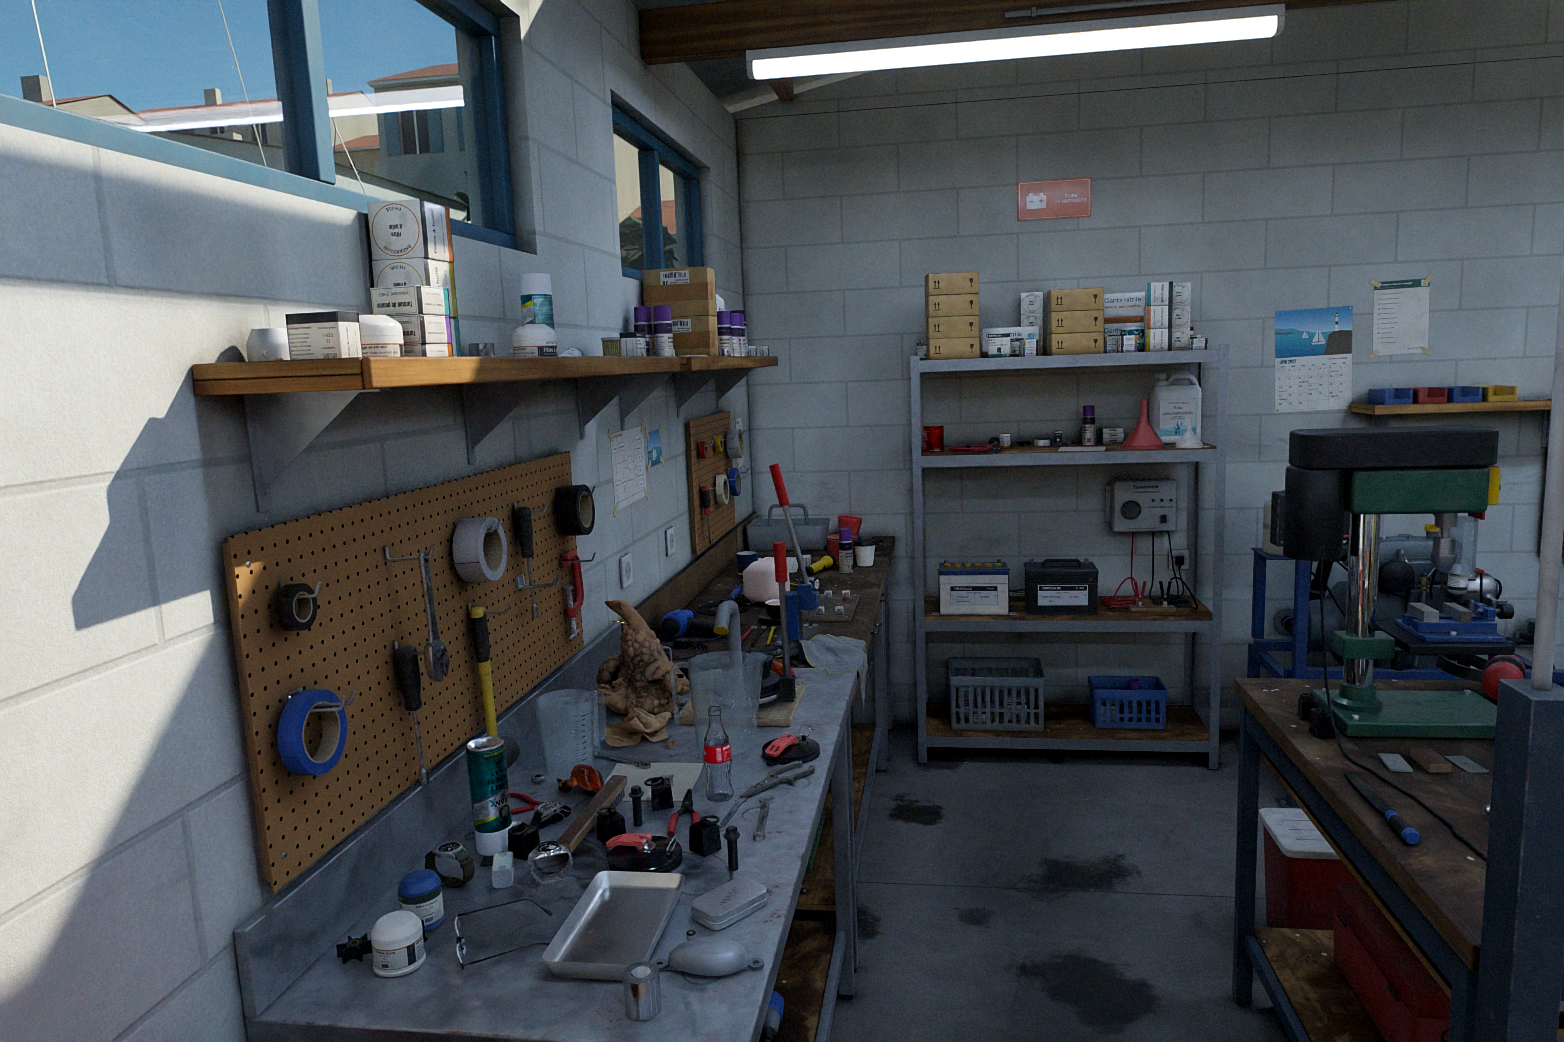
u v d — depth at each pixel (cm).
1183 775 406.7
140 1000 112.5
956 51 291.5
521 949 141.7
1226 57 410.2
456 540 178.3
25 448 99.5
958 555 457.6
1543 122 397.0
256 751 128.8
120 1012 109.8
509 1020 126.2
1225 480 392.5
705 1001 128.5
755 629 307.4
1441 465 208.4
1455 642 213.2
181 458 119.8
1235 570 440.6
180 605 119.3
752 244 450.0
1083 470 443.7
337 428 150.5
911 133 432.8
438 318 145.2
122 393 111.3
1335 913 244.7
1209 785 396.5
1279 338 423.4
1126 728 426.3
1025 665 452.1
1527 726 126.4
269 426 131.8
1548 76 394.3
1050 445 434.7
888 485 457.5
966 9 289.0
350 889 148.9
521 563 209.1
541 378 167.8
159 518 116.3
